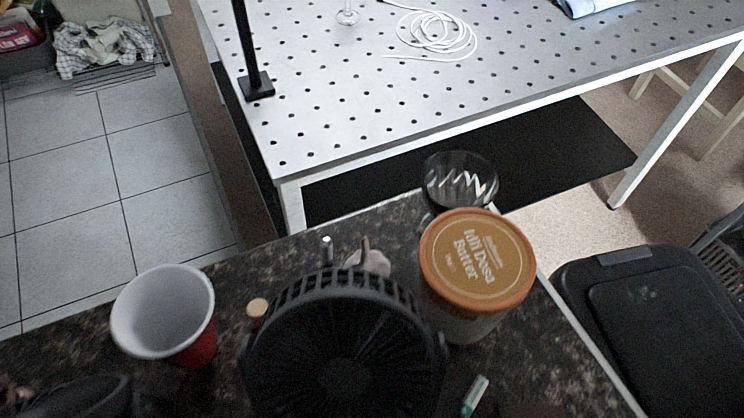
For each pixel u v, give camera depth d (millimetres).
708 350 879
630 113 2076
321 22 1104
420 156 1628
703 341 888
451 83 1002
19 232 1707
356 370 425
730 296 1523
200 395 548
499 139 1676
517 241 515
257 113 946
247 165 1887
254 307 567
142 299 516
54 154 1899
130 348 461
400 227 673
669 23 1120
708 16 1136
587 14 1136
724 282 1575
